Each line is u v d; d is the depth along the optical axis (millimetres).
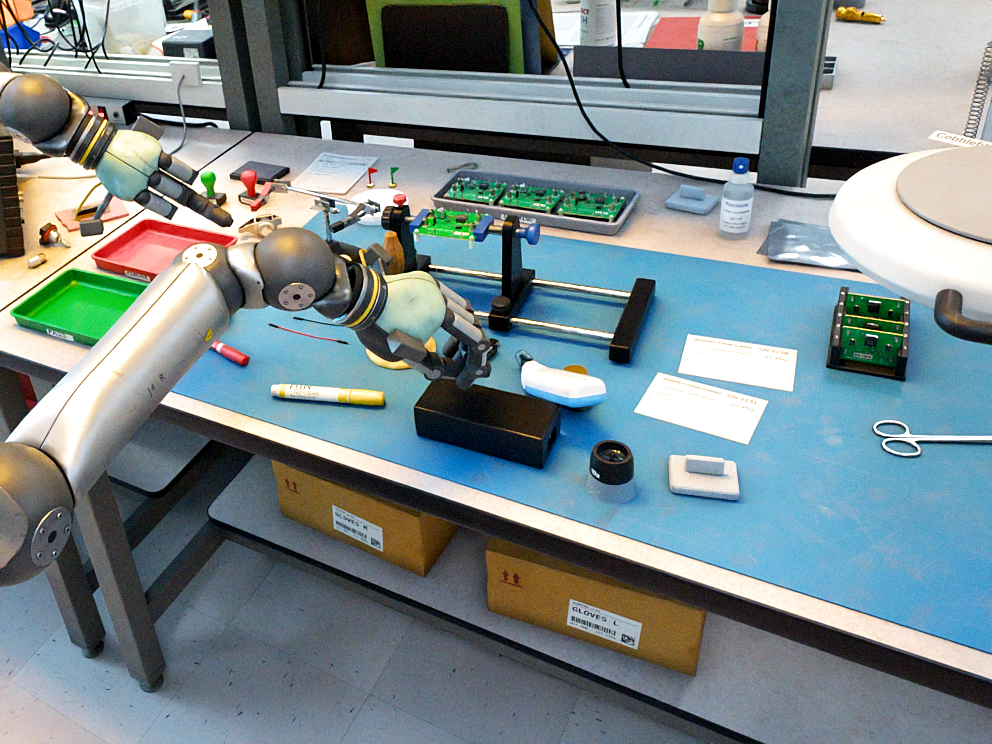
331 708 1614
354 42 2024
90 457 681
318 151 1685
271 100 1767
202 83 1842
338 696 1632
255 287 815
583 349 1060
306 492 1672
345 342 1148
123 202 1638
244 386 1109
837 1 1853
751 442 894
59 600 1723
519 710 1552
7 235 1497
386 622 1747
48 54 2273
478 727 1539
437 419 952
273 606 1824
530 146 1723
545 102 1497
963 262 521
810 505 818
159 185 1014
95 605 1753
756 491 842
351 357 1123
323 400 1052
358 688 1639
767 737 1251
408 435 986
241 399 1089
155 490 1877
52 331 1279
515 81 1603
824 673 1314
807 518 807
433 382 991
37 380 1364
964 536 765
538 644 1430
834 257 1134
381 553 1619
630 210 1296
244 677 1697
